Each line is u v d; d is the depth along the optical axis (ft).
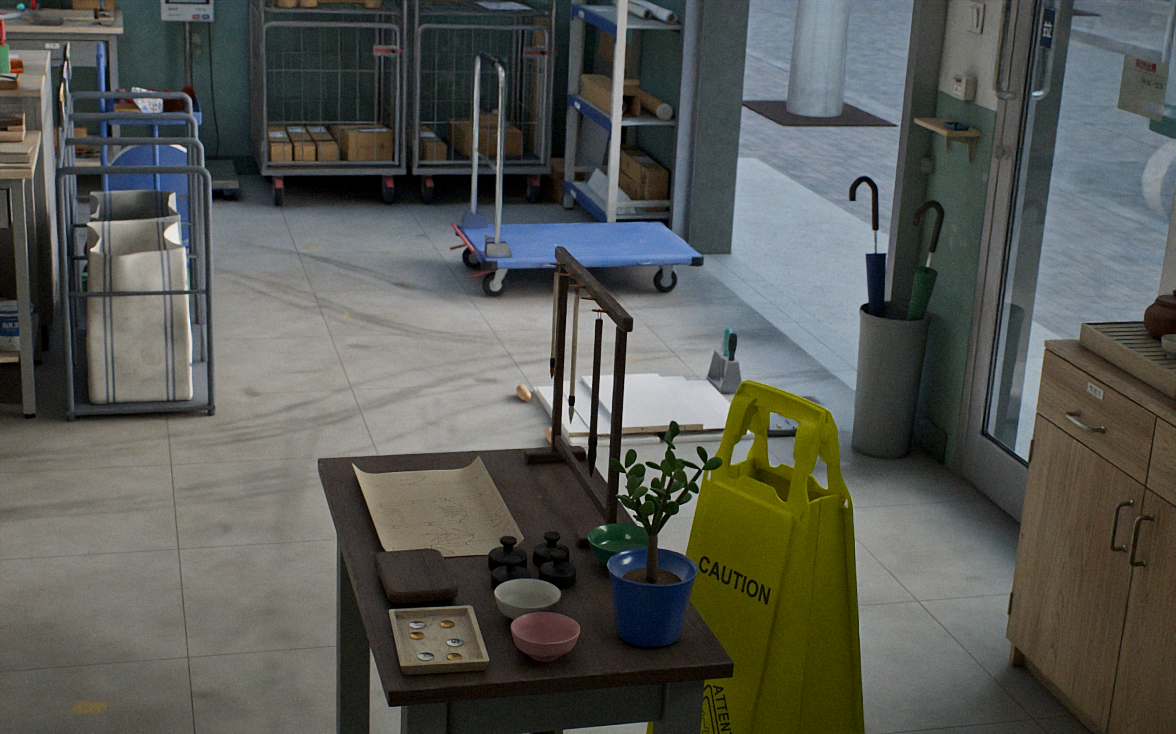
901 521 15.950
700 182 24.816
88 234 18.070
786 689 9.575
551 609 8.011
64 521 15.038
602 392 18.522
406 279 23.089
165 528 15.000
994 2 16.074
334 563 14.487
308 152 26.707
